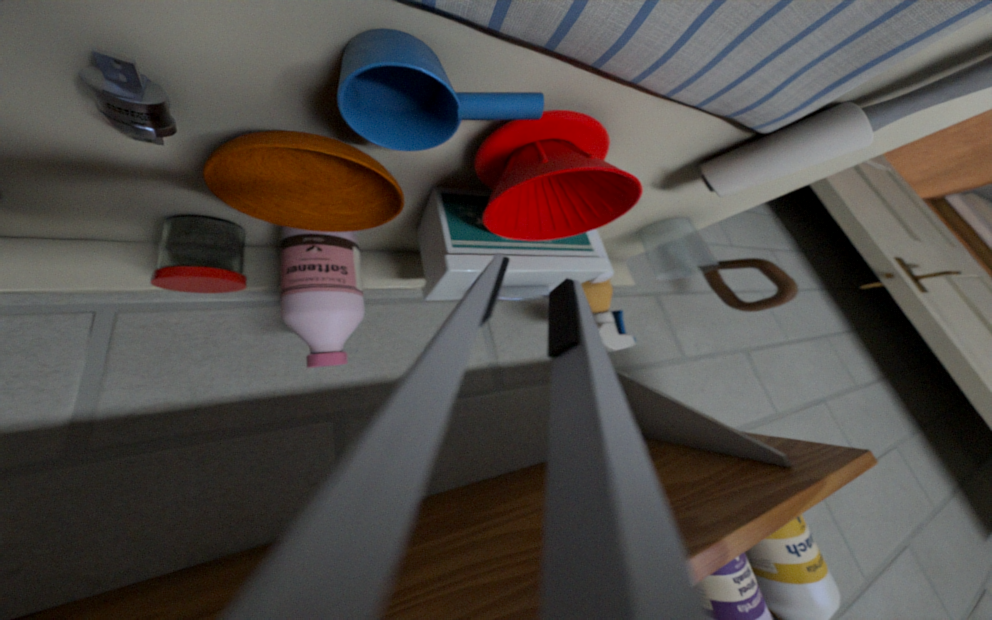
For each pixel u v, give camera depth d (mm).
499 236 295
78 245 314
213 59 159
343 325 298
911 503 705
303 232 309
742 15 164
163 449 293
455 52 170
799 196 1294
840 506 613
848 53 194
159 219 298
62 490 260
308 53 162
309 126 209
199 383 321
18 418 266
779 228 1071
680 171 321
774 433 627
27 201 251
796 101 225
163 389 309
